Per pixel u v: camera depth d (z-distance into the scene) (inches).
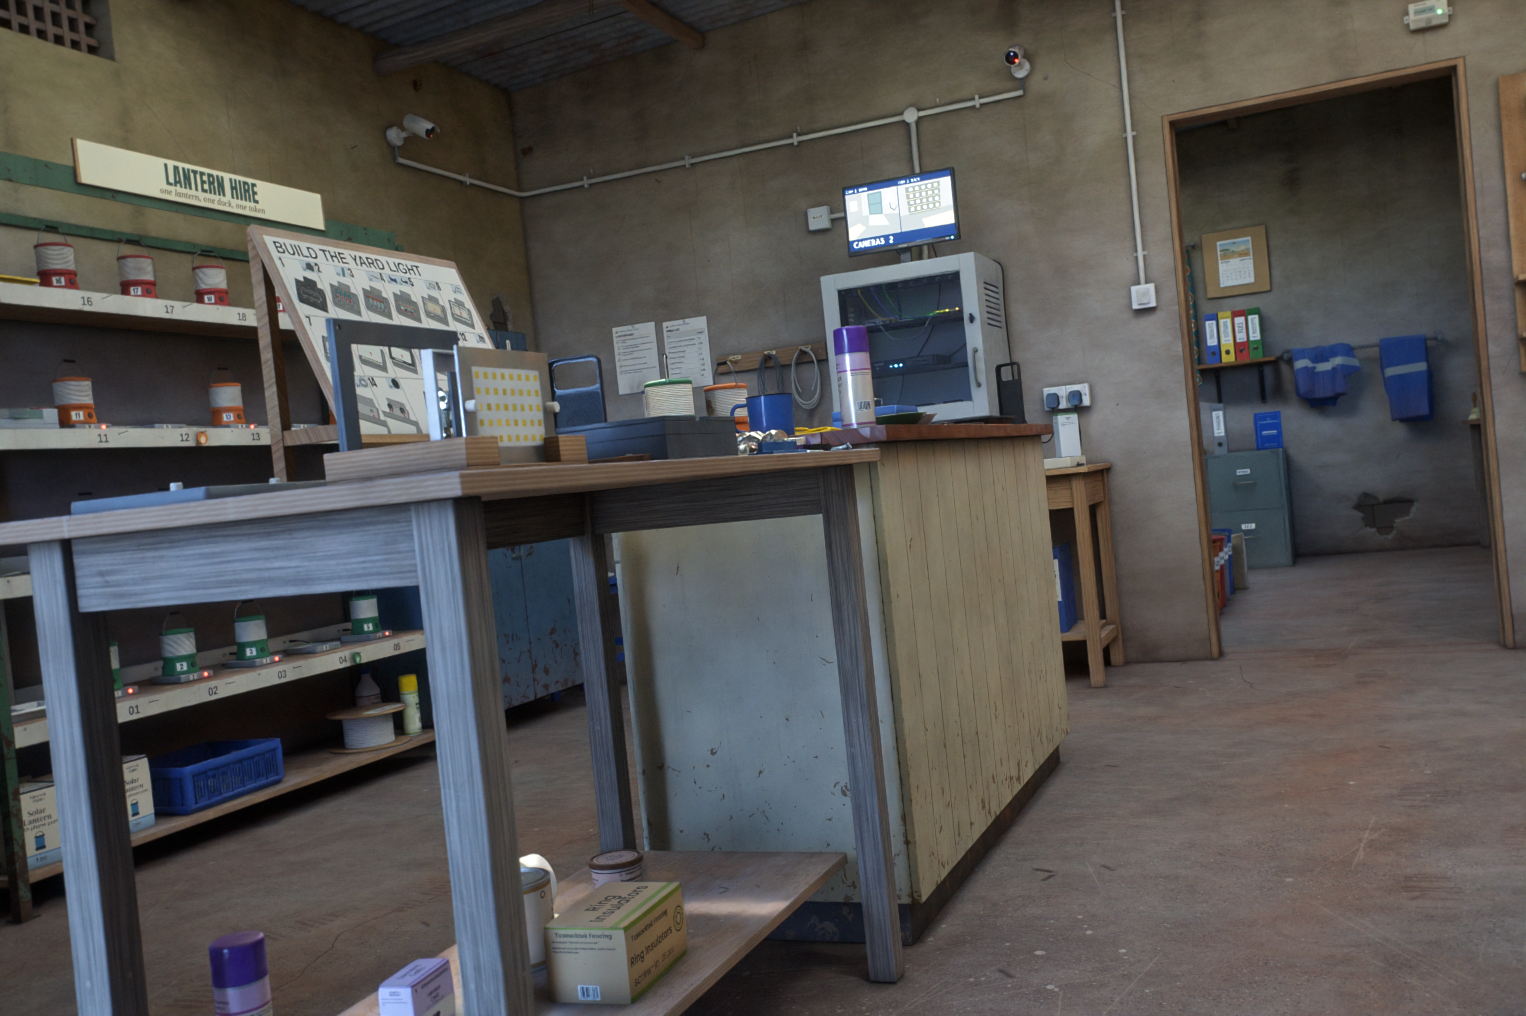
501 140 240.97
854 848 96.26
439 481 47.57
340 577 51.79
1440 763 131.72
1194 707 170.33
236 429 155.69
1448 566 298.12
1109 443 208.77
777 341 228.25
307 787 177.74
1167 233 203.76
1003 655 122.62
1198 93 200.98
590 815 145.13
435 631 49.74
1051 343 211.18
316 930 114.44
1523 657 182.69
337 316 72.74
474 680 49.42
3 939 122.24
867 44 219.36
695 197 232.34
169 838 156.00
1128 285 206.30
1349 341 345.36
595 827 139.62
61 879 142.10
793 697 97.30
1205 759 142.47
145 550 55.36
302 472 187.68
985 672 116.17
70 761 56.95
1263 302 352.33
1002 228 212.95
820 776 96.89
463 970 50.17
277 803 169.36
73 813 57.06
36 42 155.03
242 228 181.45
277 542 52.82
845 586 88.85
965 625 111.49
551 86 241.37
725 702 99.35
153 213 167.89
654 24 216.35
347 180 201.81
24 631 147.11
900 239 206.04
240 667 161.81
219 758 151.92
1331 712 159.60
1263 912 95.89
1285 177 348.62
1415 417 336.16
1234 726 157.17
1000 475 127.55
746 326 230.17
